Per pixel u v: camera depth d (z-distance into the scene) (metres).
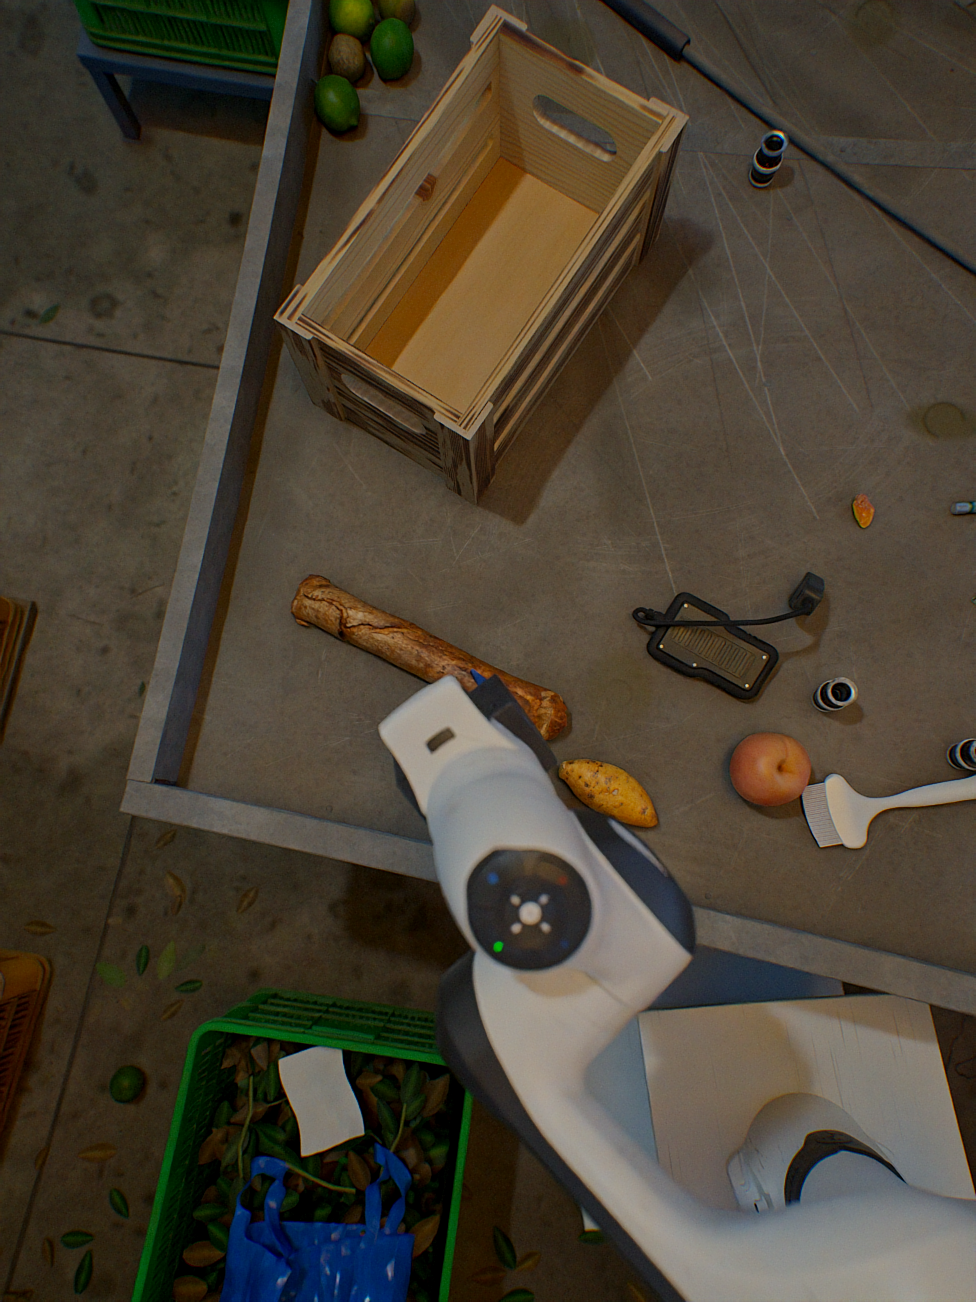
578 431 1.075
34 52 2.038
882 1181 0.871
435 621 1.036
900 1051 1.091
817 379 1.075
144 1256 1.291
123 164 1.984
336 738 1.014
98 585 1.808
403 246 1.033
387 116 1.163
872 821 0.975
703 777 0.990
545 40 1.174
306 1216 1.451
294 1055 1.393
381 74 1.155
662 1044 1.100
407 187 0.971
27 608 1.772
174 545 1.818
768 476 1.054
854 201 1.115
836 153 1.127
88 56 1.797
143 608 1.795
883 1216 0.443
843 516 1.042
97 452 1.862
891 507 1.041
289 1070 1.392
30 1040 1.634
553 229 1.109
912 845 0.969
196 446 1.858
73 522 1.835
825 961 0.884
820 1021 1.100
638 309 1.101
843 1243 0.439
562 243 1.105
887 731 0.993
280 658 1.035
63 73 2.027
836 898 0.961
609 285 1.062
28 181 1.983
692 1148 1.079
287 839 0.926
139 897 1.687
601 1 1.180
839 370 1.076
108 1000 1.655
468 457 0.931
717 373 1.081
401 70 1.148
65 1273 1.577
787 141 1.069
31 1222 1.593
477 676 0.828
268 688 1.028
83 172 1.983
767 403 1.072
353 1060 1.479
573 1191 0.510
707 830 0.979
